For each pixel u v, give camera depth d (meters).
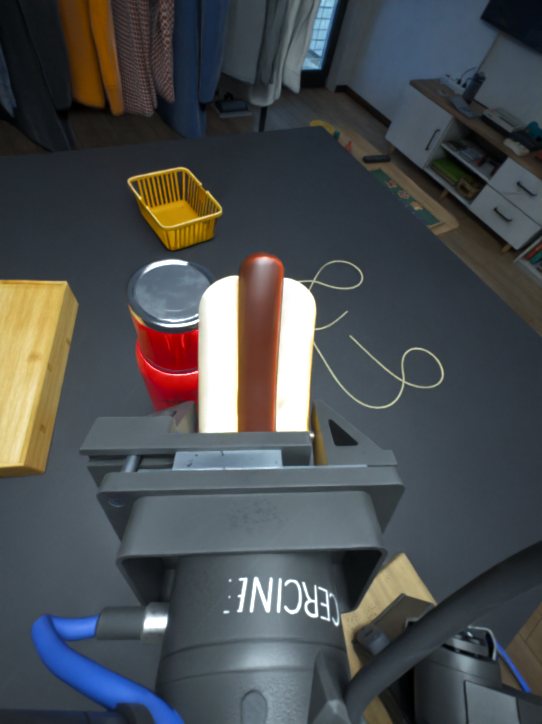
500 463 0.577
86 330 0.558
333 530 0.099
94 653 0.361
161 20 0.754
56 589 0.382
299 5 0.917
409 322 0.711
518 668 1.066
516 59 2.078
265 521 0.100
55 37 0.697
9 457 0.392
